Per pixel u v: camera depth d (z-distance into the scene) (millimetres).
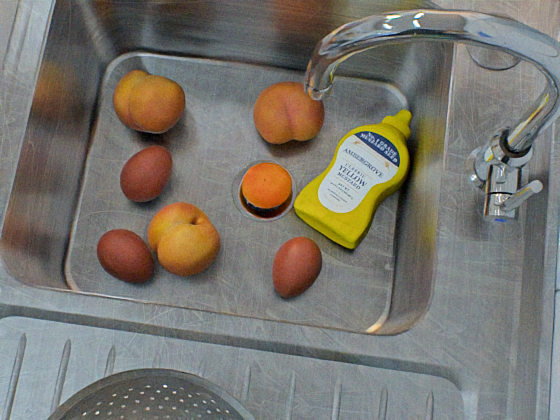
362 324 984
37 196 892
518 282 792
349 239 956
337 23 942
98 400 690
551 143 759
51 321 790
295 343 778
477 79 847
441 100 880
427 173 894
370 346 777
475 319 784
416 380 776
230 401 665
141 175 971
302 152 1040
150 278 999
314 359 781
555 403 687
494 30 537
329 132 1047
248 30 986
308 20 944
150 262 968
